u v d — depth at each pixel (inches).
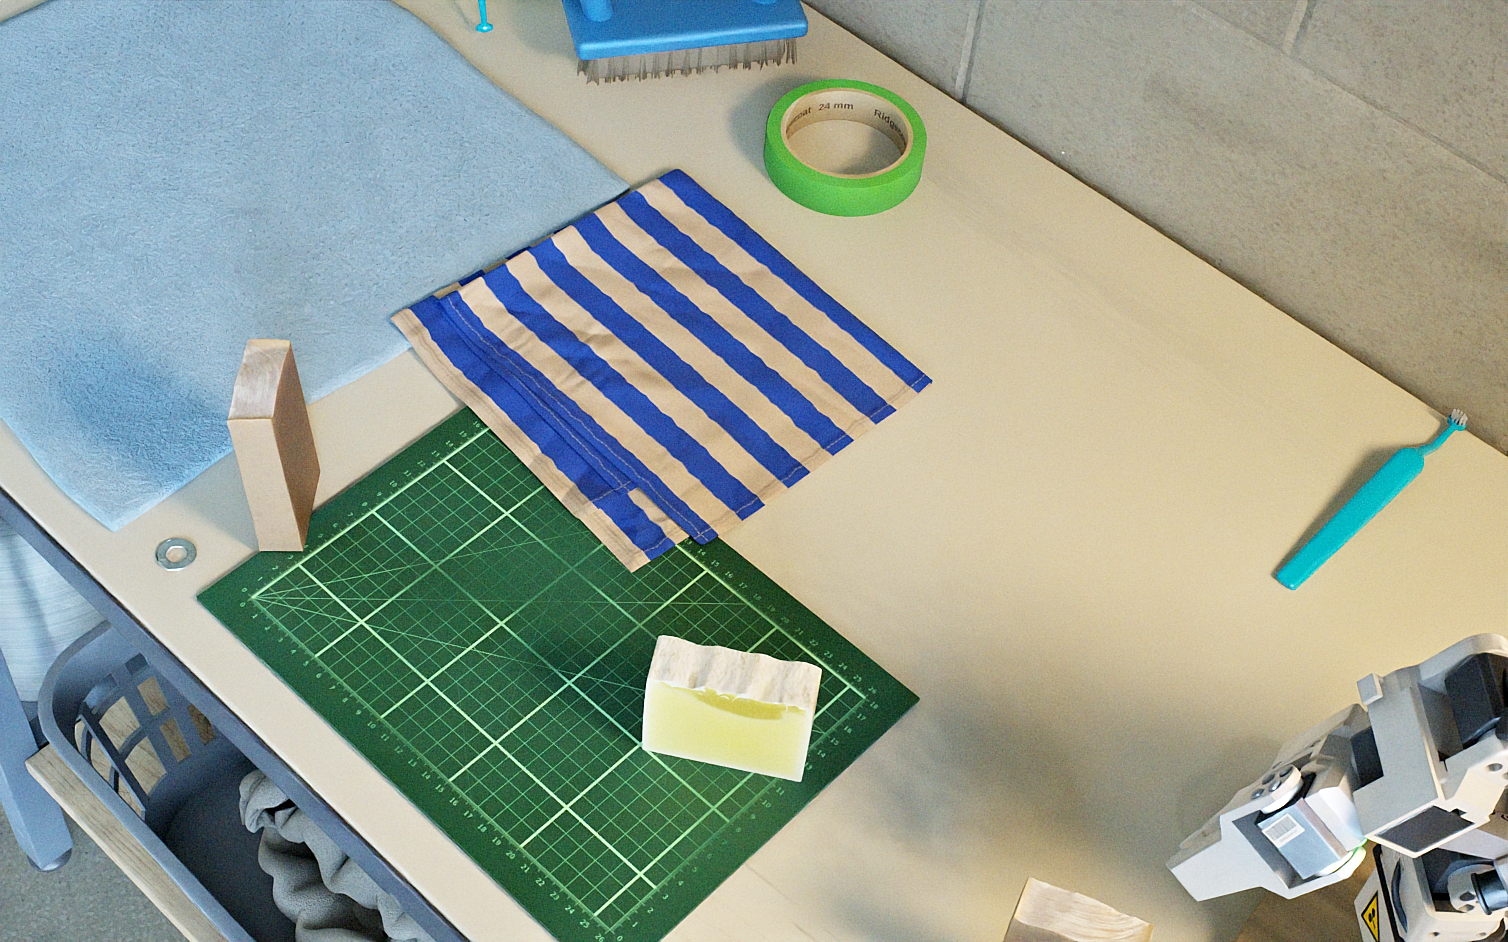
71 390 45.17
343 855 64.03
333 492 44.10
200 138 50.33
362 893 63.42
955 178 51.32
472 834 39.11
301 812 64.32
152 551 42.86
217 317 46.77
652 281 48.27
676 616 42.49
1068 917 34.61
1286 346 48.47
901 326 48.10
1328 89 45.06
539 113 51.86
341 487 44.19
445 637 41.82
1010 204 50.87
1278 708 42.17
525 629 42.06
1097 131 50.62
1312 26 44.44
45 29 52.36
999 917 38.87
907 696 41.63
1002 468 45.64
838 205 49.94
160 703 71.40
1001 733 41.39
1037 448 46.06
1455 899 33.47
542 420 45.37
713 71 53.25
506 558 43.13
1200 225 49.94
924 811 40.18
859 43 54.29
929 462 45.62
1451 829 31.05
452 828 39.16
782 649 42.15
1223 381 47.66
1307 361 48.21
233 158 49.98
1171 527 44.91
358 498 43.86
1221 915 39.18
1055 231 50.38
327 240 48.47
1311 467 46.21
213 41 52.55
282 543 42.63
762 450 45.40
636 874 38.80
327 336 46.57
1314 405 47.37
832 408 46.28
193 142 50.23
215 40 52.58
